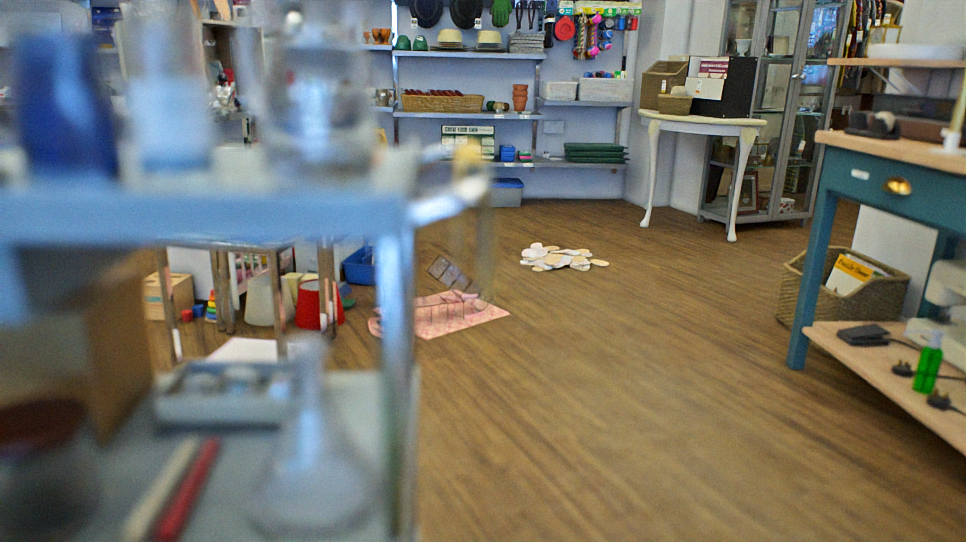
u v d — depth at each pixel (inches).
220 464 31.97
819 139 79.06
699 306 110.13
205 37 108.79
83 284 26.56
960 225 59.41
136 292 36.37
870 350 79.35
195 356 87.42
